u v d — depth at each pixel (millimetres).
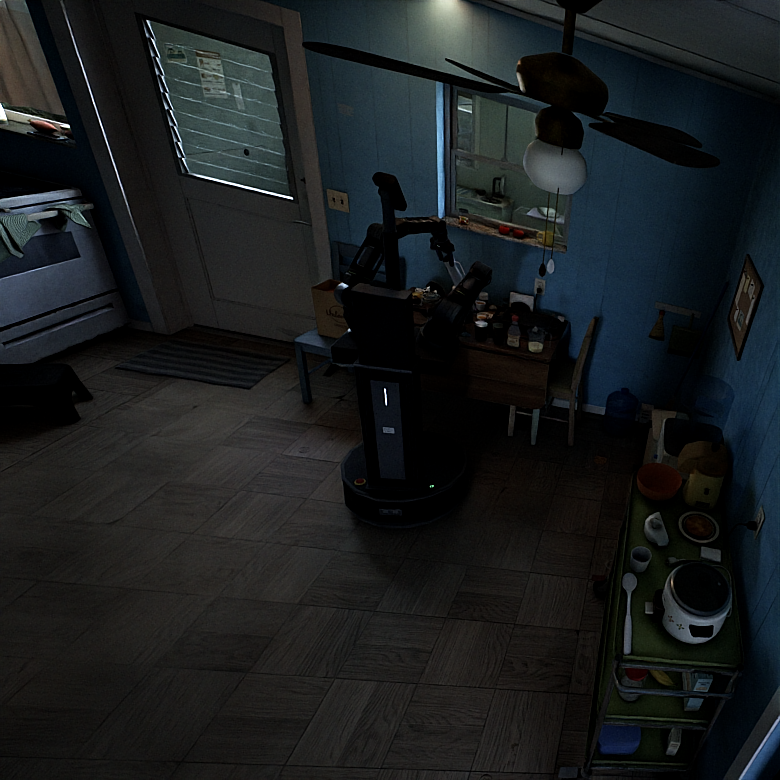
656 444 3155
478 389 3051
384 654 2077
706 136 2985
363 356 2102
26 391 2440
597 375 3798
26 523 2116
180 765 1629
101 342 3127
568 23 1157
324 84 2699
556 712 2074
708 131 2971
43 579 1961
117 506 2286
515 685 2117
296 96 2707
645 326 3613
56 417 2540
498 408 3681
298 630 2062
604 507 3135
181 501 2392
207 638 1949
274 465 2713
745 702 1610
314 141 2826
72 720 1647
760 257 2583
